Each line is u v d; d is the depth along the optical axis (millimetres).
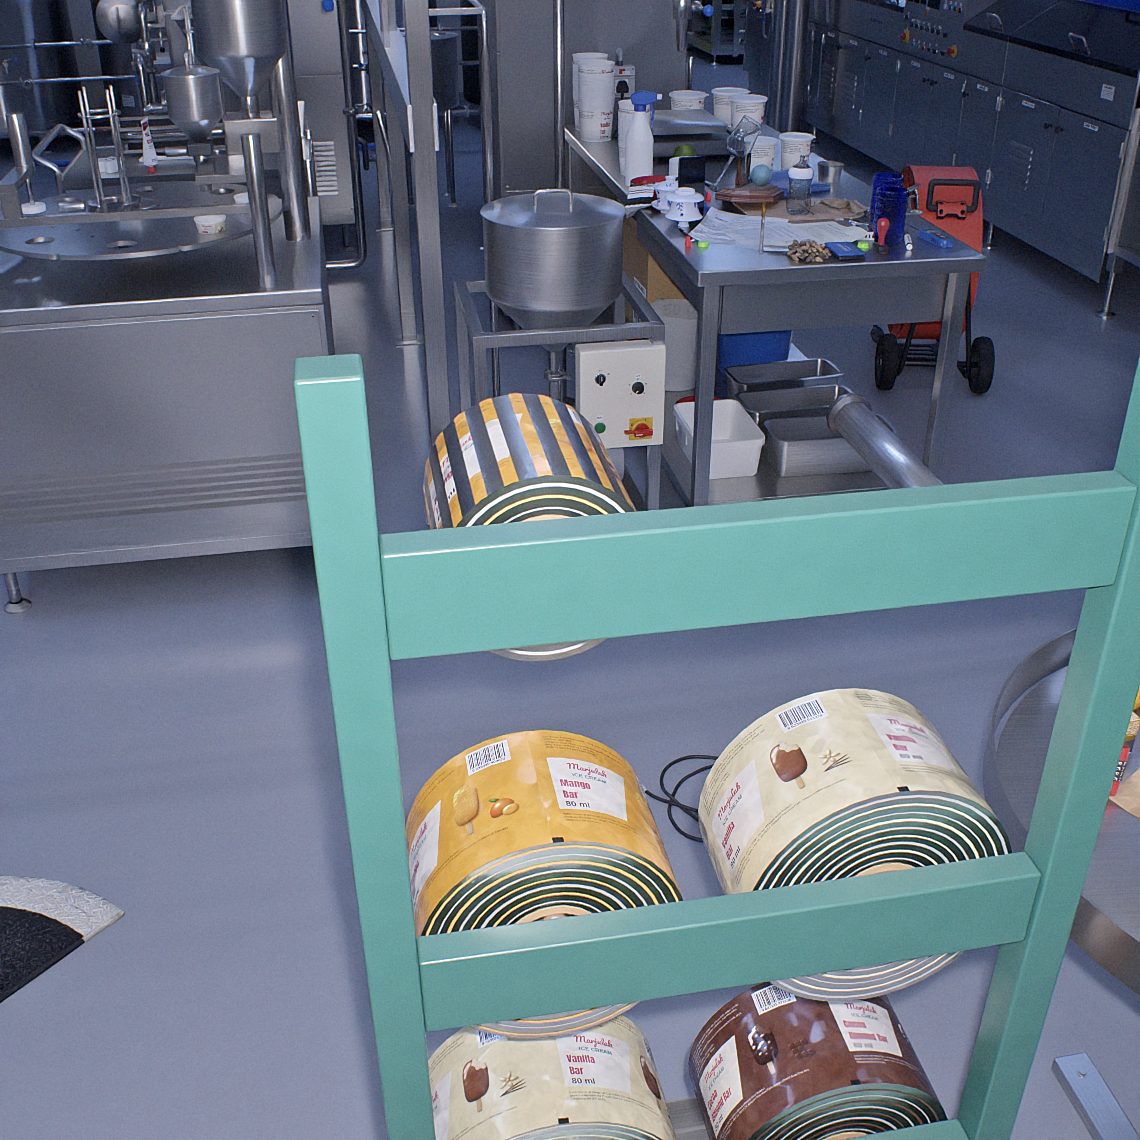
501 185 4783
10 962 2261
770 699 2977
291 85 3196
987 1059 1166
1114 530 870
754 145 3821
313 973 2253
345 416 722
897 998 2196
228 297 2986
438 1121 1234
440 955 963
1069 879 1037
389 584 787
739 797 1120
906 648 3162
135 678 3061
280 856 2518
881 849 1062
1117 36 5211
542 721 2907
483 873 999
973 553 857
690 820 2608
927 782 1048
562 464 862
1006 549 861
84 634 3234
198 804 2656
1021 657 3124
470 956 963
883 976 1146
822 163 3816
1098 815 1005
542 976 987
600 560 806
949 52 6358
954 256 3102
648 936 986
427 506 961
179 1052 2100
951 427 4364
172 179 4059
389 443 4263
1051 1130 1959
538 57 4573
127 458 3137
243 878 2463
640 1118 1200
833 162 3816
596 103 4254
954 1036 2123
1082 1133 1953
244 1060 2087
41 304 2938
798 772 1083
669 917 997
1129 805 1442
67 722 2906
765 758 1119
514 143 4712
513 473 852
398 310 5490
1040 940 1070
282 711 2943
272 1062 2084
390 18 4505
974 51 6166
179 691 3014
